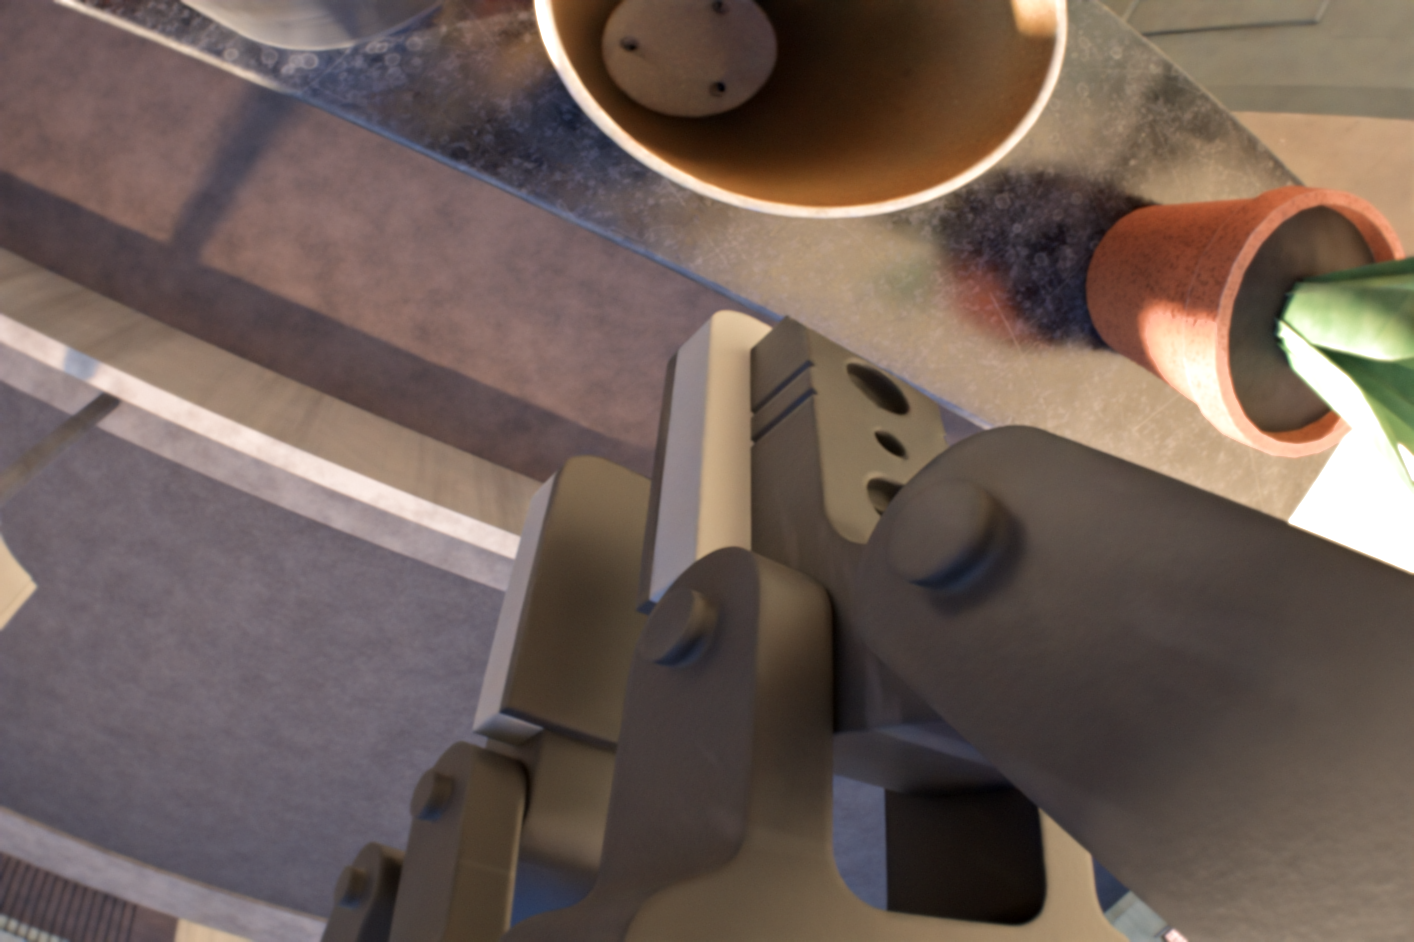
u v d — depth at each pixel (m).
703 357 0.079
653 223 0.393
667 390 0.081
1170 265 0.379
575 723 0.072
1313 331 0.330
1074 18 0.405
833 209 0.248
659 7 0.355
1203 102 0.439
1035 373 0.468
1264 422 0.382
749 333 0.085
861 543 0.051
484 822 0.062
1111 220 0.449
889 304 0.434
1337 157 0.663
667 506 0.066
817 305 0.425
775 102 0.366
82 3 0.288
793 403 0.069
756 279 0.414
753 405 0.075
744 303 0.417
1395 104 0.623
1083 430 0.489
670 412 0.077
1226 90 0.836
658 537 0.064
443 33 0.341
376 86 0.342
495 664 0.077
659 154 0.289
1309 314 0.336
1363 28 0.715
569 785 0.069
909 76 0.311
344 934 0.068
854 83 0.335
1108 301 0.433
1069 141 0.428
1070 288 0.456
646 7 0.353
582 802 0.068
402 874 0.064
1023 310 0.453
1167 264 0.381
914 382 0.452
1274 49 0.828
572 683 0.075
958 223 0.428
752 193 0.259
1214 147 0.450
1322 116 0.695
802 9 0.349
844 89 0.339
